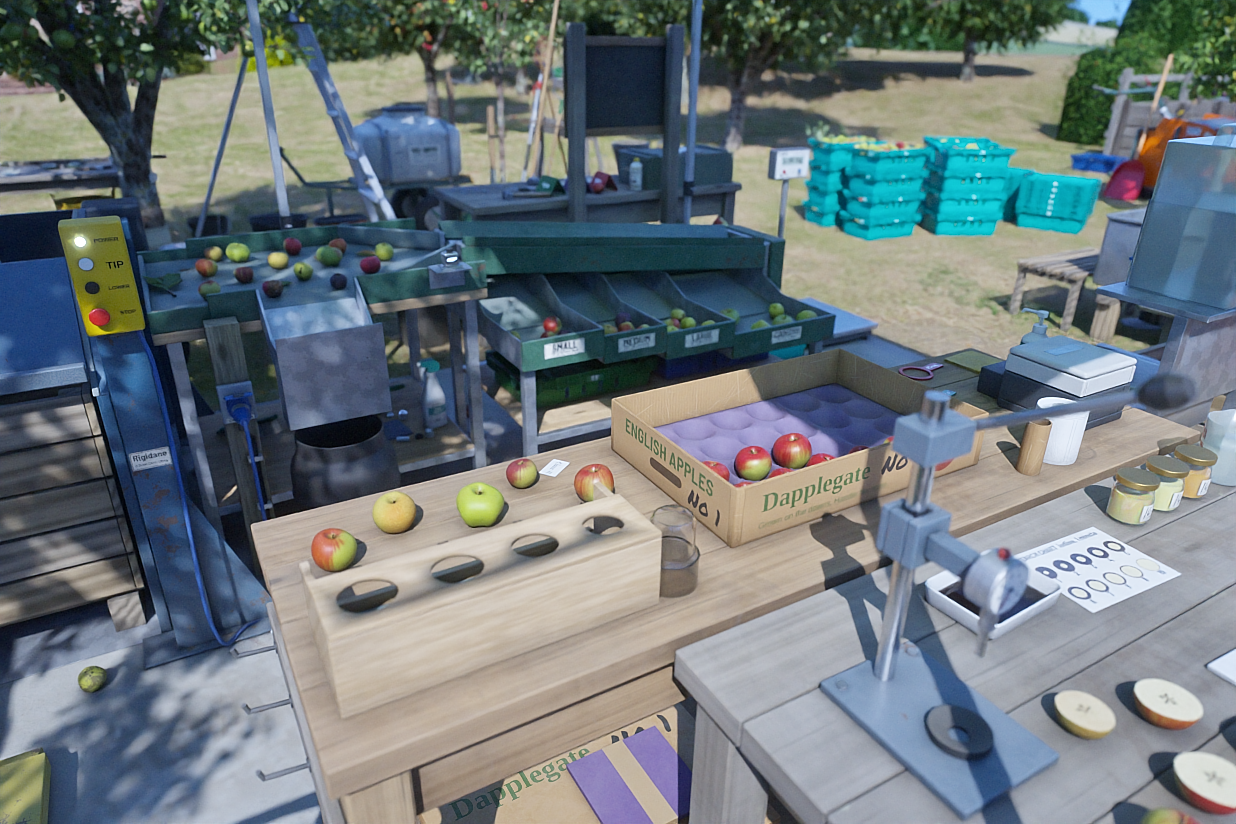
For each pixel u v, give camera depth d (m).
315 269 2.889
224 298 2.385
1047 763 0.913
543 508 1.414
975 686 1.037
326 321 2.509
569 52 4.142
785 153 4.753
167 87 19.859
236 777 1.954
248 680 2.245
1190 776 0.869
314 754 1.120
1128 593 1.213
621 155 4.953
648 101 4.516
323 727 0.964
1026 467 1.537
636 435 1.512
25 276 2.121
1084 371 1.649
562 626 1.099
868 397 1.792
